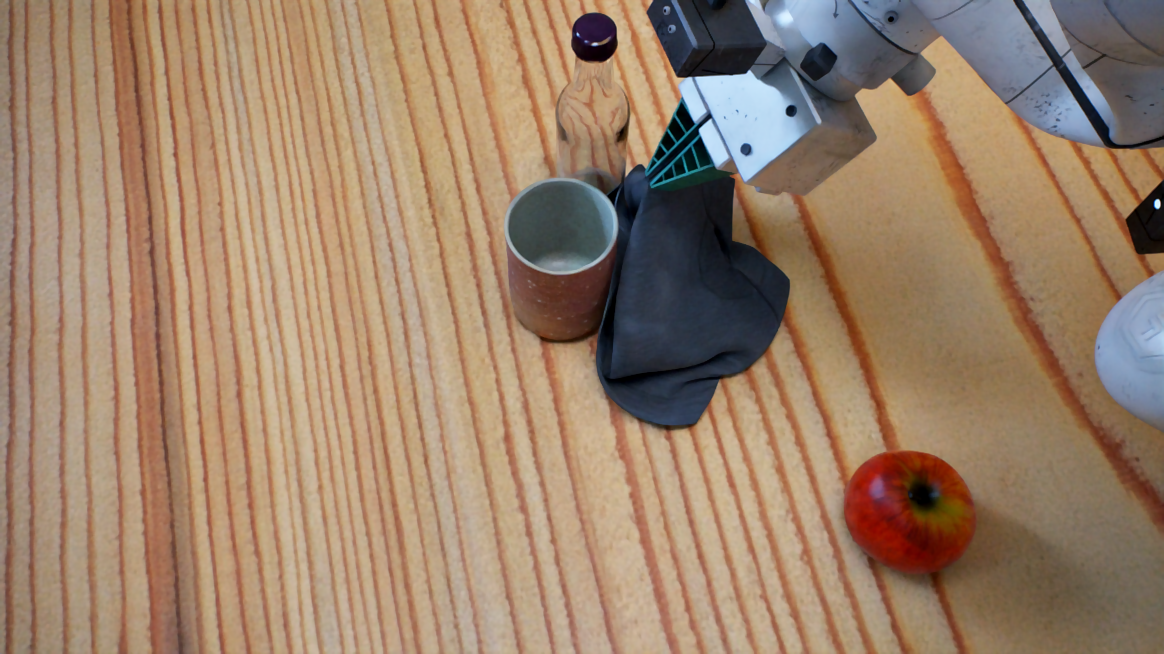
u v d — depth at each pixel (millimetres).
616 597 684
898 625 677
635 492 714
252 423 735
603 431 733
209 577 690
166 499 712
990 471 721
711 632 675
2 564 693
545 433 732
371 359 756
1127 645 673
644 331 708
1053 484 717
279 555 696
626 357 714
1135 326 487
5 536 701
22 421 736
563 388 747
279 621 678
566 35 883
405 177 822
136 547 698
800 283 783
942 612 681
